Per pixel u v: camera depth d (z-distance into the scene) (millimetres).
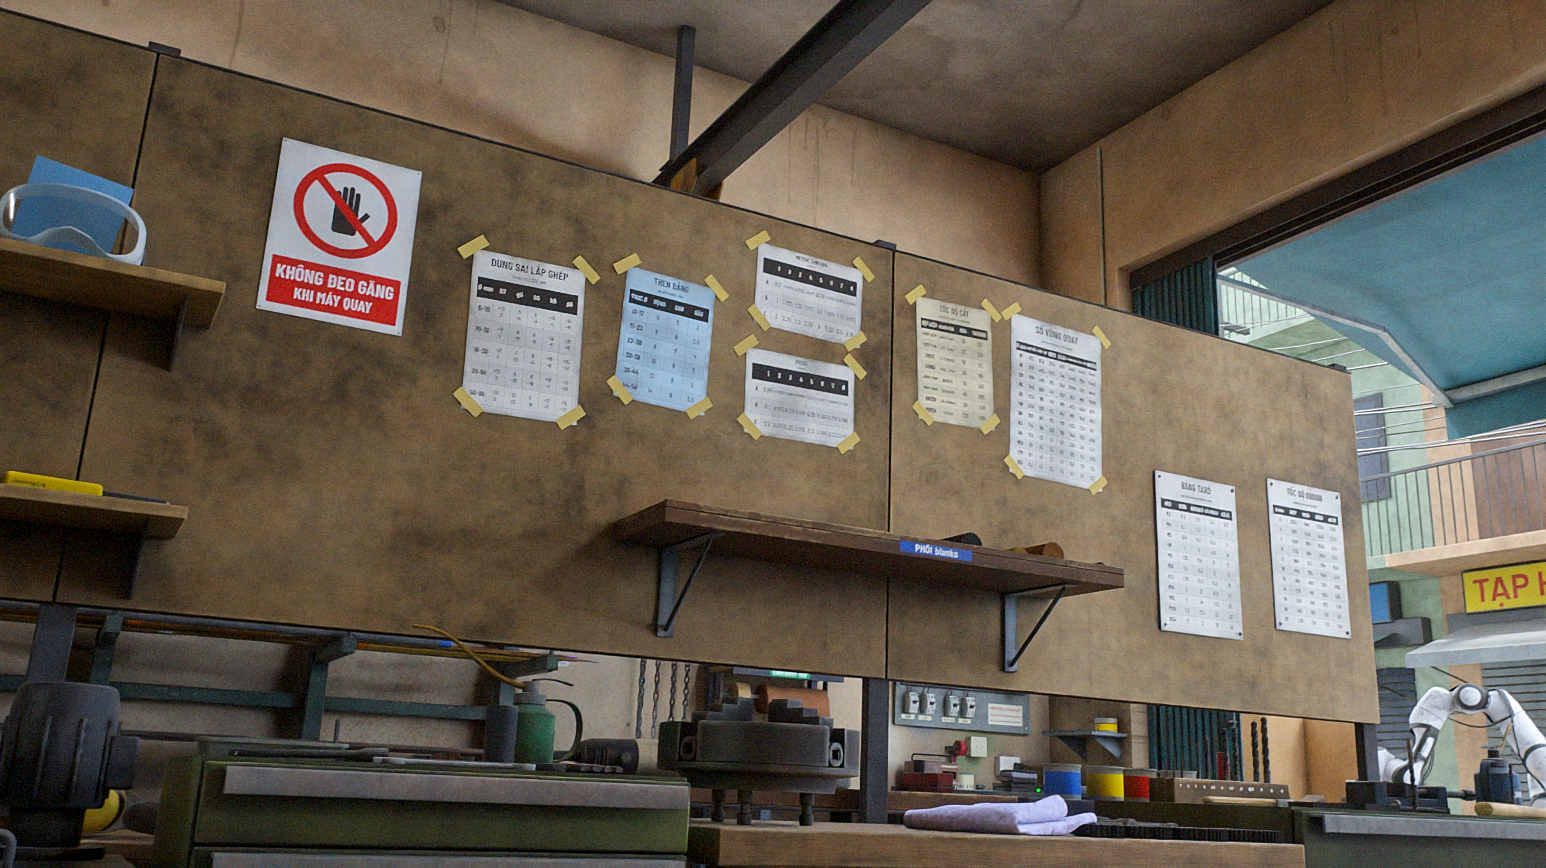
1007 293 2358
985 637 2165
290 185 1773
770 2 4547
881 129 5334
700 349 2024
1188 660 2372
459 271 1863
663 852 1428
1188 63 4810
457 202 1885
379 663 3922
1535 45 3728
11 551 1521
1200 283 4858
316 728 3713
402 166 1857
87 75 1679
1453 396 5591
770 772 1526
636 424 1944
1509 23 3813
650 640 1879
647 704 4301
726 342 2051
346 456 1730
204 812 1169
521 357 1879
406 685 3946
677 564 1926
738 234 2107
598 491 1891
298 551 1674
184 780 1306
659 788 1351
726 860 1383
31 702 1334
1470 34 3922
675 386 1989
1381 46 4205
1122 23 4583
